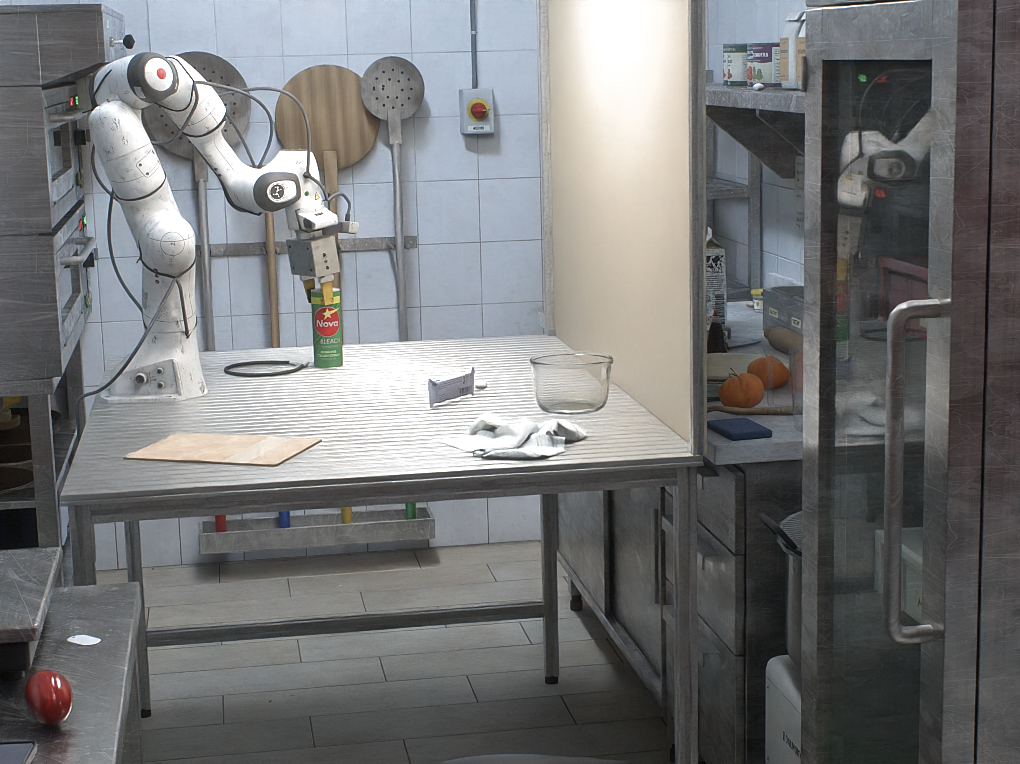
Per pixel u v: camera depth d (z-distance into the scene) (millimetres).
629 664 4655
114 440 3287
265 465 3043
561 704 4381
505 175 5625
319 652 4810
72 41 4213
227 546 5439
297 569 5597
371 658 4751
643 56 3319
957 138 1982
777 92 4168
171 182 5455
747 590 3331
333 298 3957
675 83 3098
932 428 2089
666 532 3691
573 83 3982
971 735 2120
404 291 5472
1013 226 2010
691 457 3045
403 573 5525
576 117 3969
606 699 4408
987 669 2105
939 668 2108
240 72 5430
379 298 5628
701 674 3604
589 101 3822
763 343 4363
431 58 5520
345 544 5502
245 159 5480
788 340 4143
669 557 3816
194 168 5398
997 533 2075
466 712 4344
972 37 1963
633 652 4245
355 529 5498
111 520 2906
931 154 2048
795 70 4291
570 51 3996
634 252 3478
